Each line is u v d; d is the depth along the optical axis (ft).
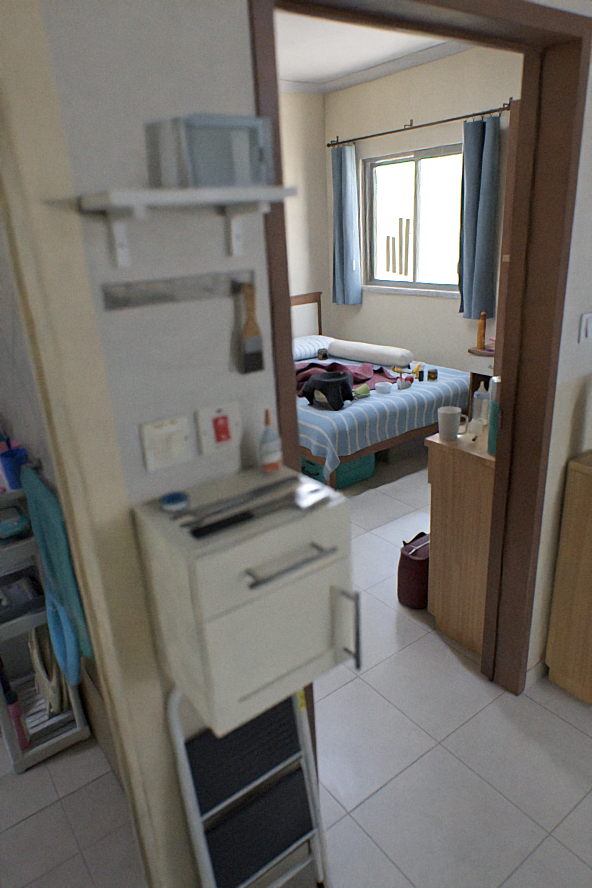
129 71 2.804
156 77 2.882
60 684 6.587
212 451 3.592
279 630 3.309
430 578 8.064
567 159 4.976
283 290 3.601
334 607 3.496
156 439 3.316
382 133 15.195
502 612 6.860
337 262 17.361
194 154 3.090
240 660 3.190
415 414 12.970
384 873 5.220
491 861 5.264
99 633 3.839
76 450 3.116
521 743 6.402
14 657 7.604
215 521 3.090
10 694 6.360
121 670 3.637
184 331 3.313
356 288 17.477
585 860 5.226
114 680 3.836
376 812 5.757
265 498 3.399
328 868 4.890
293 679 3.446
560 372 5.772
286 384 3.798
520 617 6.662
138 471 3.367
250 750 4.321
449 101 13.713
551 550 6.624
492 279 13.829
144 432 3.295
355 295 17.539
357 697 7.146
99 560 3.357
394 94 14.906
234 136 3.193
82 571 3.677
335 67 14.836
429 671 7.482
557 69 4.858
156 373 3.278
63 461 3.394
